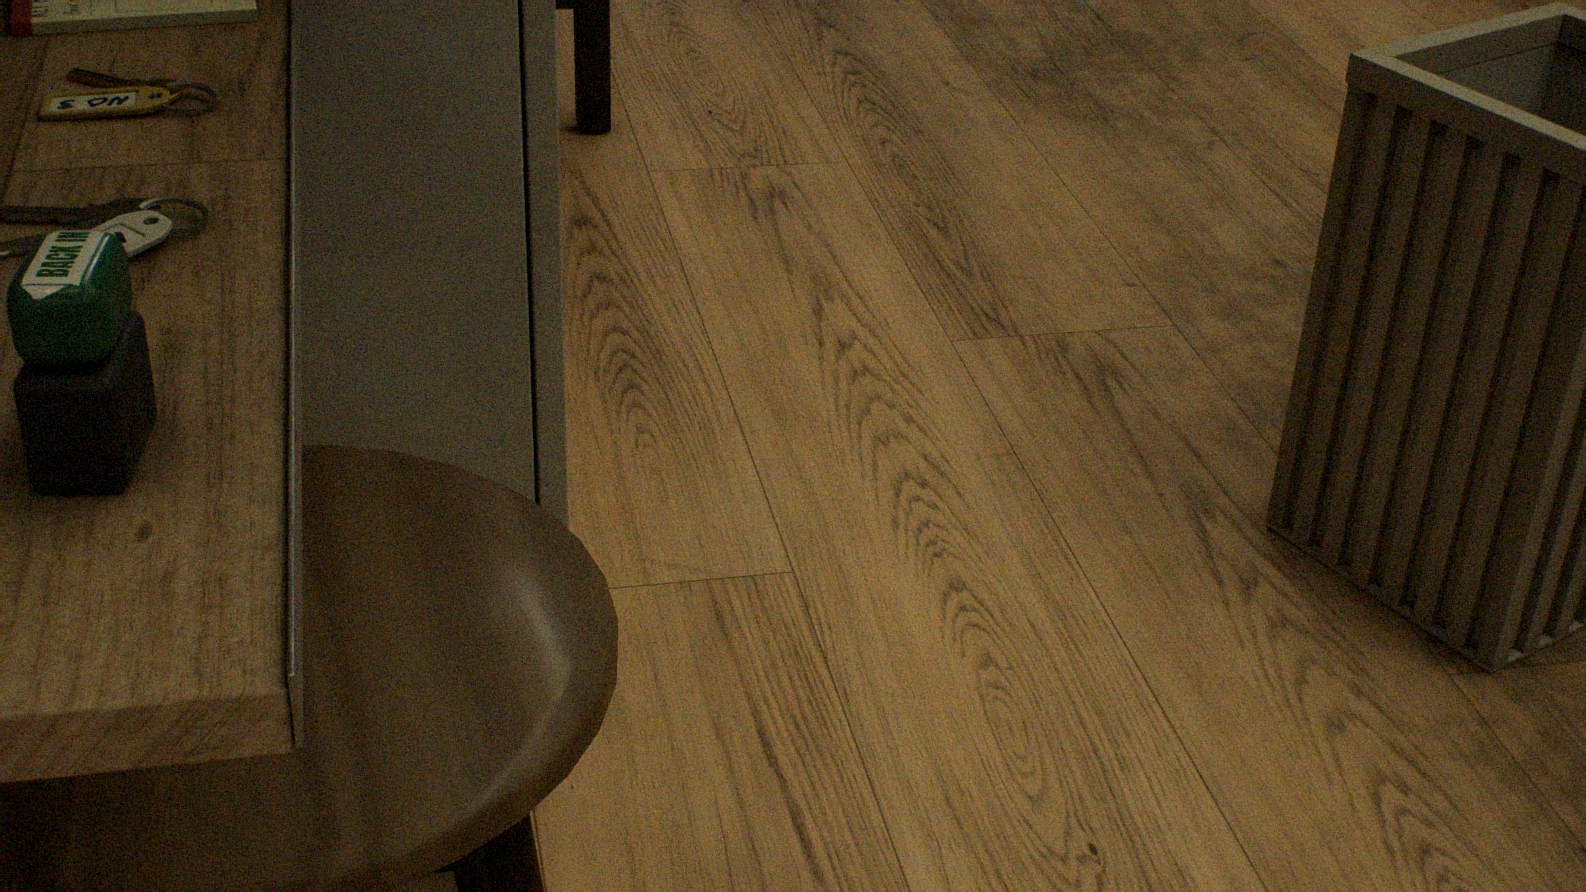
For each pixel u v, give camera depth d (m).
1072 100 2.646
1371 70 1.545
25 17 0.888
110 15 0.895
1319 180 2.450
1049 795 1.467
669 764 1.481
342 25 1.051
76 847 0.724
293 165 0.768
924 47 2.796
